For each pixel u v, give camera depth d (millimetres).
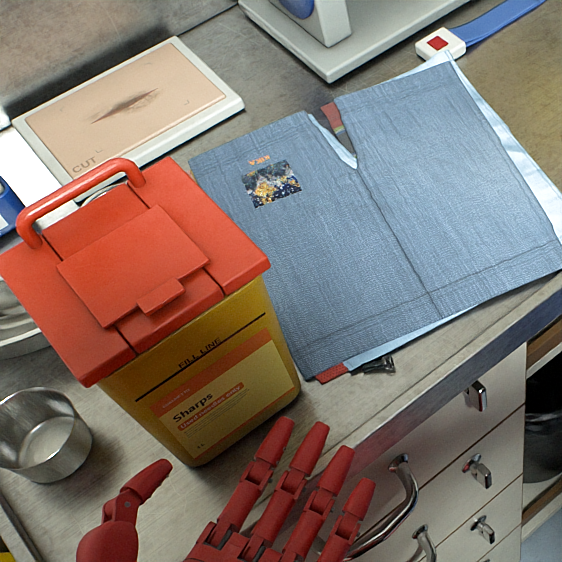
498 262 596
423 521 795
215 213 437
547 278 595
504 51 722
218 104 683
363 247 608
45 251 428
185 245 421
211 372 460
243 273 417
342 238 613
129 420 550
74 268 416
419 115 676
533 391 1311
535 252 599
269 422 545
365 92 692
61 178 648
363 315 577
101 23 694
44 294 414
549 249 600
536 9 749
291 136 669
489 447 783
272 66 724
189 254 418
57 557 504
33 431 546
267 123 688
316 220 623
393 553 798
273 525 435
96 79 705
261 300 448
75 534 511
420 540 797
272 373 505
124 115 677
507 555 1145
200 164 658
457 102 681
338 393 554
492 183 634
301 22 715
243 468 529
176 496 521
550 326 832
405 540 796
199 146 678
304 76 716
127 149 658
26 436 544
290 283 594
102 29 698
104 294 407
